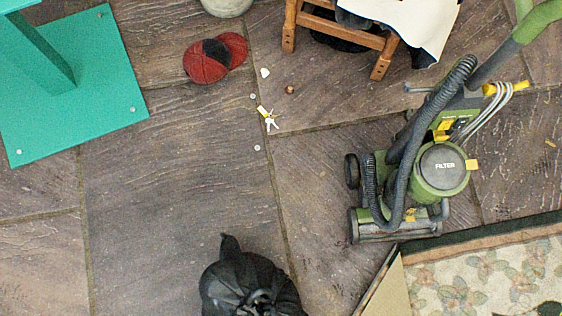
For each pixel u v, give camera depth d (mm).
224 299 1344
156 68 1861
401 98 1871
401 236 1684
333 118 1838
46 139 1760
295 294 1467
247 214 1730
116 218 1709
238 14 1920
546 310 1671
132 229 1702
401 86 1883
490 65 875
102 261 1669
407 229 1705
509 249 1722
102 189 1733
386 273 1638
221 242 1585
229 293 1352
